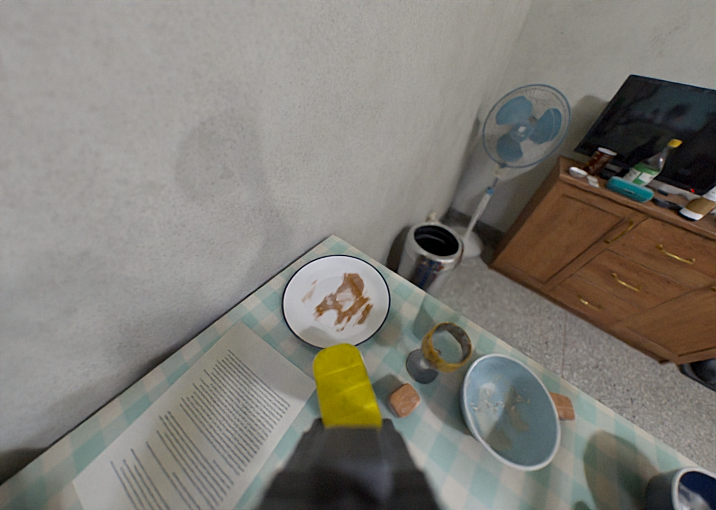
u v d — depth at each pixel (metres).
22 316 0.144
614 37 0.714
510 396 0.243
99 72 0.122
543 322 1.146
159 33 0.134
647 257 0.788
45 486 0.164
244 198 0.269
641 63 0.708
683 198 0.814
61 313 0.165
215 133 0.202
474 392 0.251
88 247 0.162
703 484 0.167
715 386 0.889
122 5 0.114
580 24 0.750
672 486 0.156
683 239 0.683
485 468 0.205
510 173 1.290
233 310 0.317
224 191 0.242
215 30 0.157
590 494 0.189
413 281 0.862
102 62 0.121
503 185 1.362
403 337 0.308
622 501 0.184
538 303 1.237
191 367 0.255
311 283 0.354
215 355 0.269
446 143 0.827
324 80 0.267
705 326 0.771
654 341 0.941
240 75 0.191
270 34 0.190
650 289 0.838
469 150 1.262
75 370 0.193
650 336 0.942
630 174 0.750
